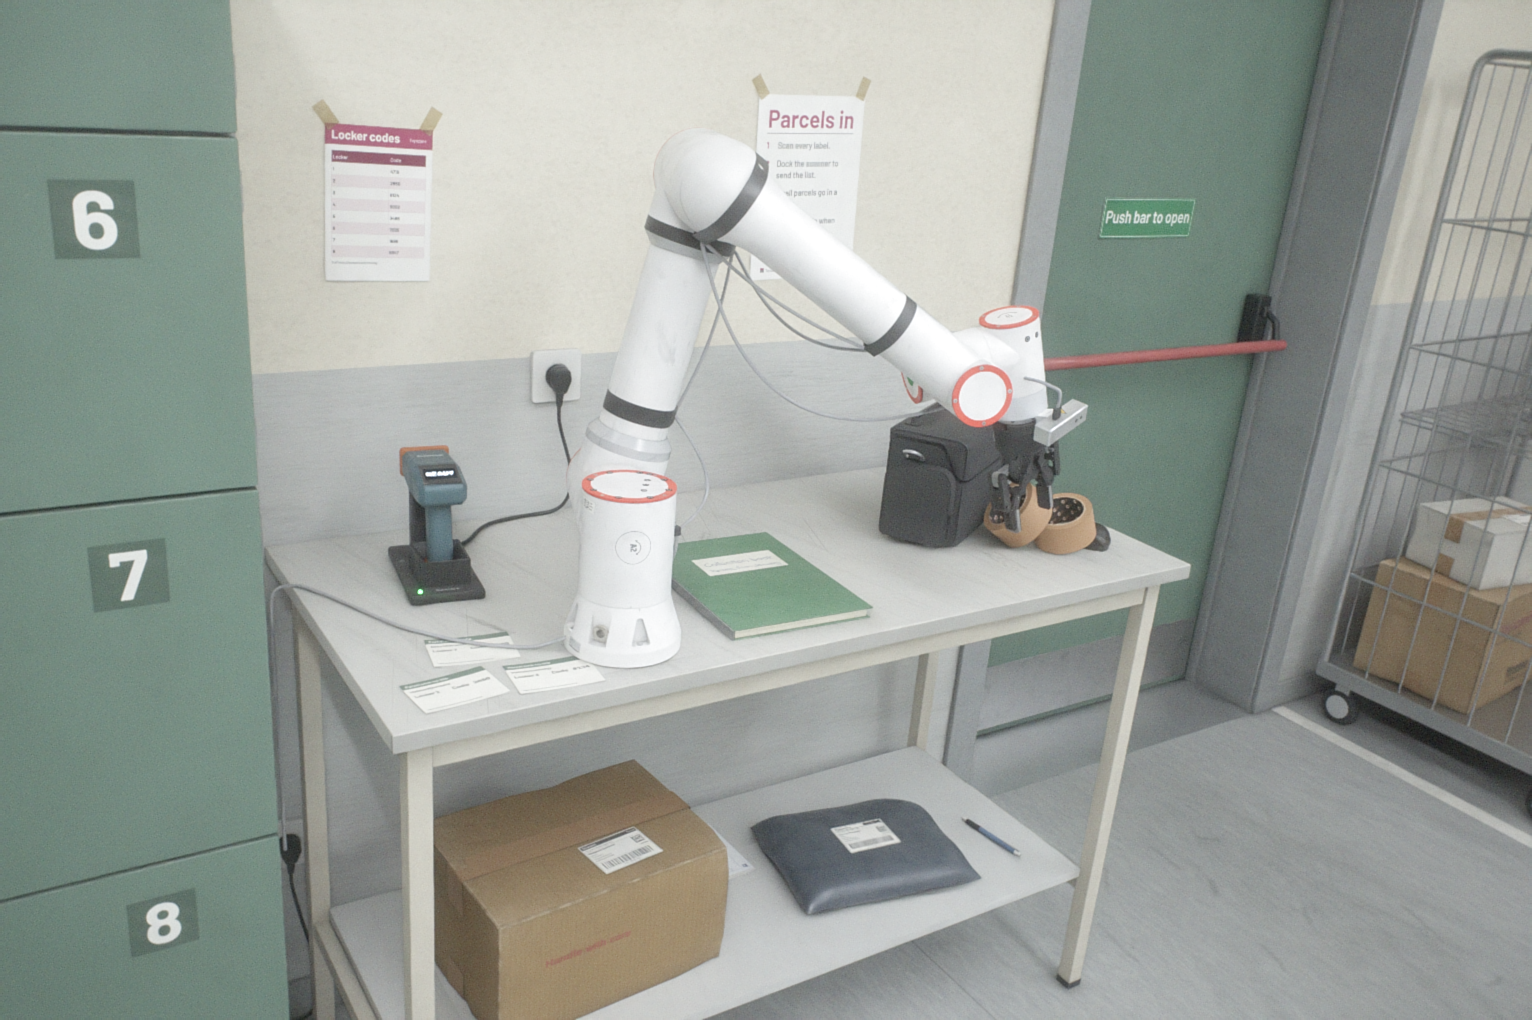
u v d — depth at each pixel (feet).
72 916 4.507
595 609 5.180
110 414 4.030
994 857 7.587
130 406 4.054
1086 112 8.902
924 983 7.717
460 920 6.005
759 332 7.234
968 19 7.287
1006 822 7.946
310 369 5.958
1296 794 10.120
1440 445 11.628
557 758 7.470
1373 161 9.769
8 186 3.683
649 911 6.130
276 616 6.268
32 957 4.478
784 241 4.834
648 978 6.279
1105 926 8.369
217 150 3.945
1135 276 9.718
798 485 7.529
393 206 5.904
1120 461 10.346
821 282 4.932
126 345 3.989
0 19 3.543
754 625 5.554
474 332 6.327
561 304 6.527
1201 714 11.231
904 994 7.613
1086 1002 7.673
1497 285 11.242
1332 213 10.103
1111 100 8.990
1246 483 11.080
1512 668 10.770
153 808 4.535
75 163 3.753
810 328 7.415
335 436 6.127
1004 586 6.328
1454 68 9.870
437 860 6.115
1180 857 9.177
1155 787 10.051
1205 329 10.366
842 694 8.561
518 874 5.966
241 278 4.106
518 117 6.087
